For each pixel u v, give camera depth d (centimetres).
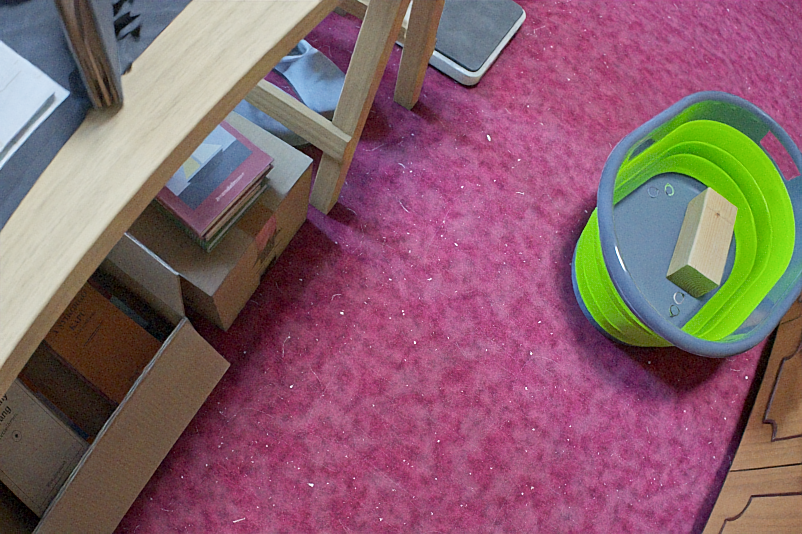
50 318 26.4
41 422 78.3
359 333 105.3
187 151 30.4
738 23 154.2
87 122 28.2
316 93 113.1
